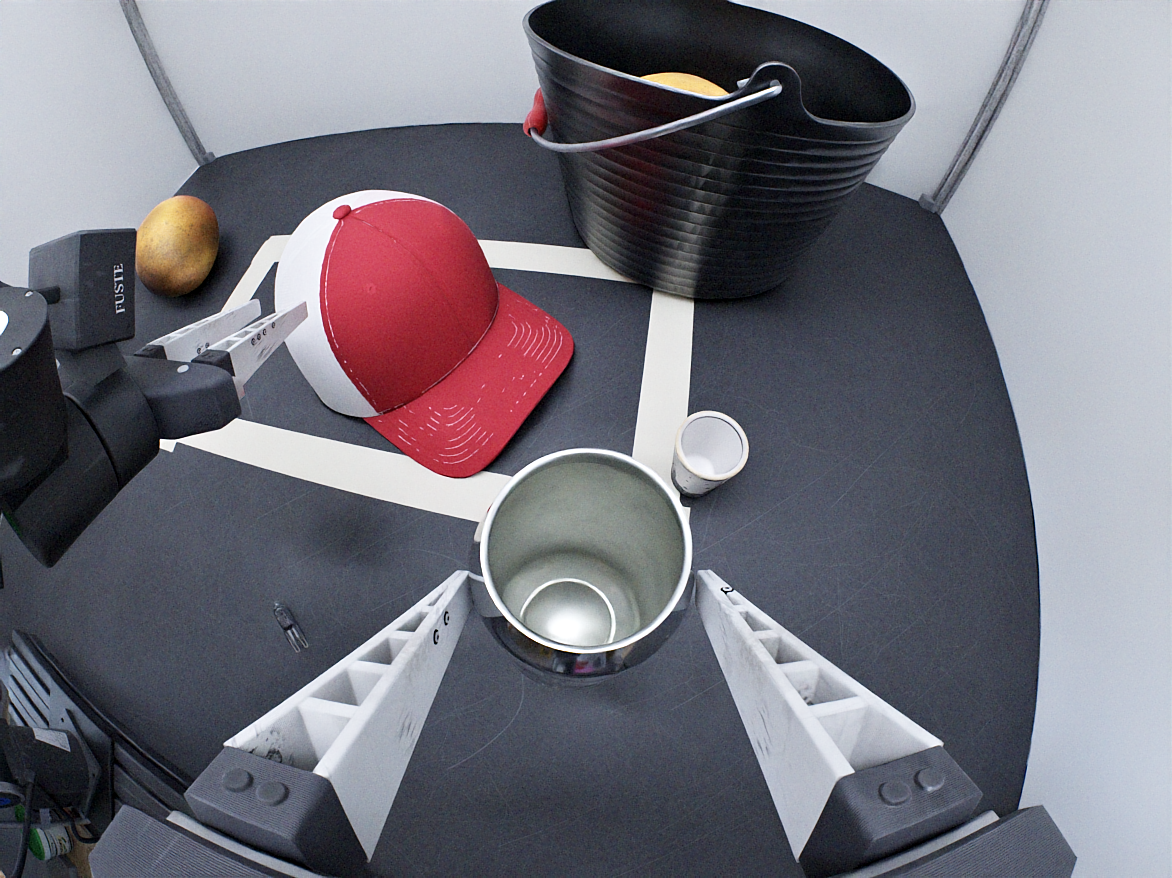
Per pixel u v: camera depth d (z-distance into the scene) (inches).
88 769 7.02
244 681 11.09
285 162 22.85
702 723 10.96
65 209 14.23
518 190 19.90
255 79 19.24
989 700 10.22
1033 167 11.91
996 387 15.46
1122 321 8.29
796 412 14.91
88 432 4.70
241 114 21.63
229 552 12.86
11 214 10.07
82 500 4.54
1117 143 6.26
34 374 2.99
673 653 11.83
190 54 16.14
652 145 10.41
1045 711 9.10
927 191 20.18
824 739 2.08
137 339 17.15
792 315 16.69
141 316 17.85
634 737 10.86
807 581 12.54
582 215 15.90
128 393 5.56
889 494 13.60
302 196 20.83
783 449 14.34
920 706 10.55
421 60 19.27
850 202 20.23
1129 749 4.33
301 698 2.44
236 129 22.75
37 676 8.54
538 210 19.20
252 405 15.24
